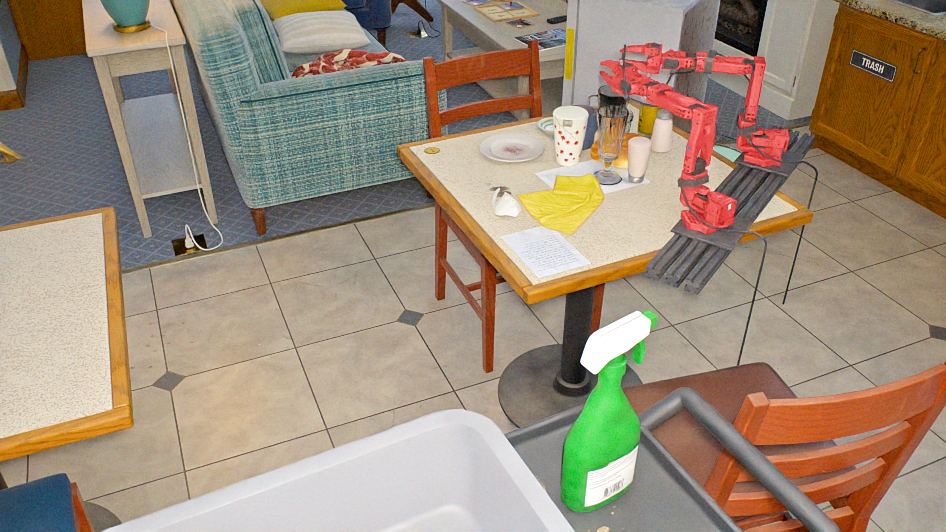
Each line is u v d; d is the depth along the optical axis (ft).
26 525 4.815
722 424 3.411
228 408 7.887
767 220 6.029
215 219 10.772
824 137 12.146
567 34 10.231
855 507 5.045
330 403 7.938
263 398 8.002
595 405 3.100
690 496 3.390
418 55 16.235
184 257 10.111
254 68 9.452
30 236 5.906
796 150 6.822
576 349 7.525
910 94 10.525
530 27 13.001
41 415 4.369
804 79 13.143
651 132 7.127
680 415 5.545
